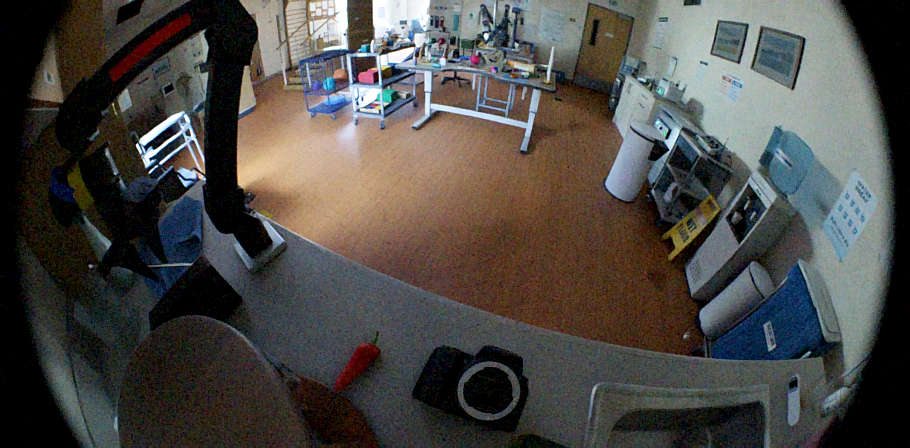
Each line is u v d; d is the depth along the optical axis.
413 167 2.211
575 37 4.727
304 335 0.302
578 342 0.320
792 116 0.546
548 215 1.860
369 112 2.748
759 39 0.678
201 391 0.085
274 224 0.450
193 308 0.228
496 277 1.445
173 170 0.872
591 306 1.305
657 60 2.941
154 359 0.081
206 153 0.249
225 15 0.163
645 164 1.764
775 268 0.696
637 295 1.346
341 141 2.530
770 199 0.667
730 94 1.286
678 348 1.035
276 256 0.395
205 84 2.608
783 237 0.668
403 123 2.888
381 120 2.700
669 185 1.994
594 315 1.261
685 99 2.143
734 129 1.281
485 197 1.967
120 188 0.122
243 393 0.097
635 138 1.727
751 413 0.149
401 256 1.515
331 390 0.239
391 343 0.313
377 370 0.283
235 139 0.273
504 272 1.473
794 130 0.548
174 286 0.217
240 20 0.185
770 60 0.634
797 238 0.534
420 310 0.354
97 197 0.089
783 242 0.662
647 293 1.353
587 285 1.413
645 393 0.243
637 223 1.857
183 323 0.114
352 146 2.453
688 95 2.089
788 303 0.391
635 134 1.717
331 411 0.219
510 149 2.563
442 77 4.375
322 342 0.300
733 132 1.298
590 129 3.272
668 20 2.371
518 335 0.331
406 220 1.738
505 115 3.119
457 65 2.198
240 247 0.378
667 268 1.502
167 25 0.105
